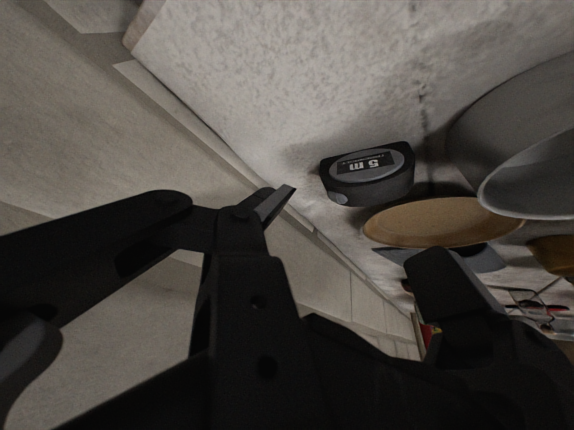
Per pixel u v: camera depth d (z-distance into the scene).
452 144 0.140
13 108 0.093
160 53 0.133
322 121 0.156
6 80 0.093
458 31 0.099
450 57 0.109
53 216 0.095
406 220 0.253
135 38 0.128
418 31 0.102
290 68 0.127
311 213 0.281
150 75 0.155
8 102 0.092
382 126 0.151
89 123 0.116
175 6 0.110
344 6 0.099
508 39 0.099
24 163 0.091
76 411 0.084
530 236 0.242
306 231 0.326
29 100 0.098
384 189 0.136
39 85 0.103
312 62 0.122
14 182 0.087
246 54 0.124
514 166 0.158
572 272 0.215
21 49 0.101
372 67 0.119
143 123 0.143
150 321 0.114
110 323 0.100
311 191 0.239
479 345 0.052
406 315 1.106
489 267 0.302
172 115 0.168
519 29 0.095
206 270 0.054
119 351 0.100
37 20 0.109
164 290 0.126
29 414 0.075
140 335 0.108
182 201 0.050
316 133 0.166
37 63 0.104
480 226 0.230
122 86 0.138
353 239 0.341
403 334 0.837
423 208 0.225
